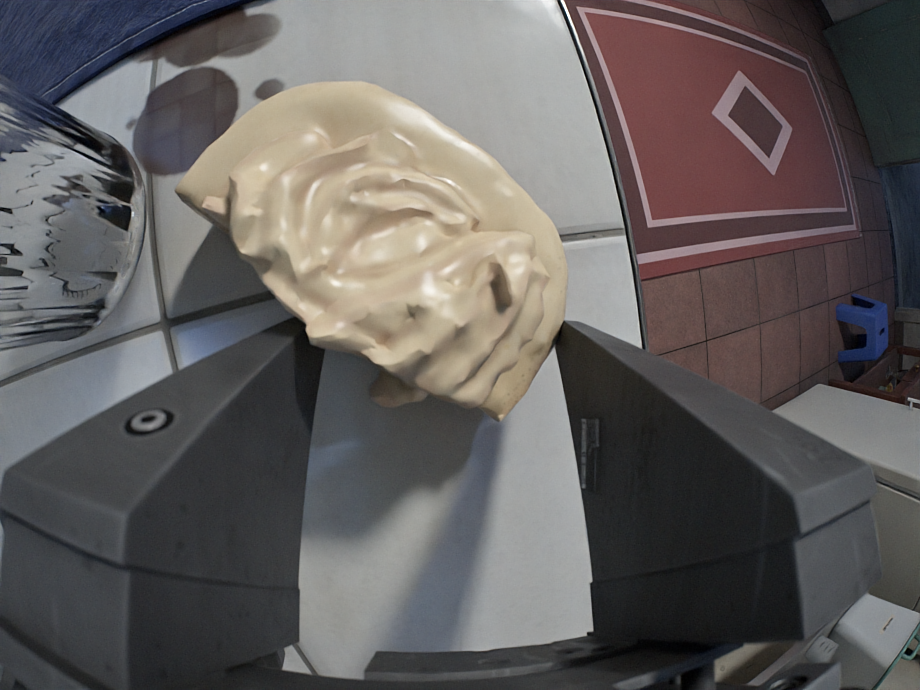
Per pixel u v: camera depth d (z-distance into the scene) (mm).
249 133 92
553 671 54
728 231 1062
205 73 111
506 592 160
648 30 937
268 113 92
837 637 441
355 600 148
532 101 136
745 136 1044
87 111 100
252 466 59
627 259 150
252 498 57
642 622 60
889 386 1235
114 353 118
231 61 113
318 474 139
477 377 94
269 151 87
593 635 77
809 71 1100
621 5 911
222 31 108
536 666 56
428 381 89
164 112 110
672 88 974
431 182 98
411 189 97
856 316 1138
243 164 84
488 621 161
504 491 153
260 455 63
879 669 264
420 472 146
